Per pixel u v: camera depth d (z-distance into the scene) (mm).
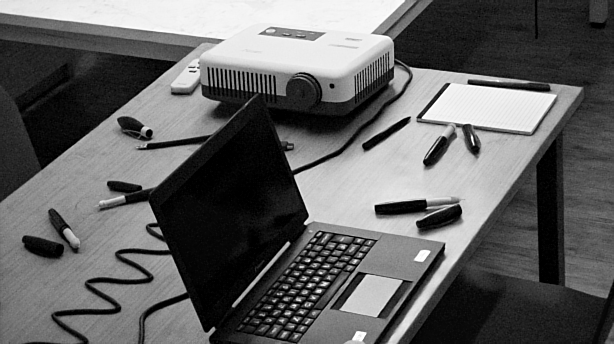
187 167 2092
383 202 2407
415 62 4622
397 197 2417
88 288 2257
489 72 4511
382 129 2635
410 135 2606
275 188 2273
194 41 3159
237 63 2668
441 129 2615
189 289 2064
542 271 2858
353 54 2670
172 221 2048
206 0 3322
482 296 2665
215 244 2126
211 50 2723
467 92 2719
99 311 2191
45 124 4464
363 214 2379
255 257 2207
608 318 2231
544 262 2846
